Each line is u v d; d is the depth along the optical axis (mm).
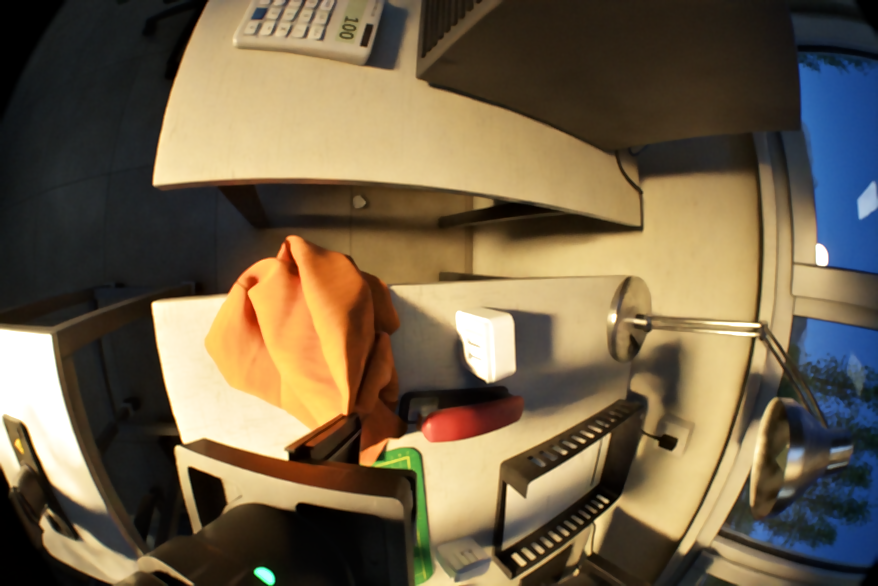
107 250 503
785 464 155
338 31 211
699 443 503
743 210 416
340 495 81
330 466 107
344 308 230
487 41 205
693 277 532
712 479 457
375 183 285
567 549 588
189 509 74
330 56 223
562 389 463
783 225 366
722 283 474
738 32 102
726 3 81
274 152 221
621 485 564
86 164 383
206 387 208
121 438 529
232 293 210
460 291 340
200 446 86
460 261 1204
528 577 516
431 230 1123
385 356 245
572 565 666
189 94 162
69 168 327
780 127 195
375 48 250
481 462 389
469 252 1222
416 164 296
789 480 122
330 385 201
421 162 298
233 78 183
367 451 291
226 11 153
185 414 195
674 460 553
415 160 294
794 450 131
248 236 790
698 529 410
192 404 199
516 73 256
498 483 410
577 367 477
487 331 288
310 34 197
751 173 384
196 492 79
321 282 237
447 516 370
